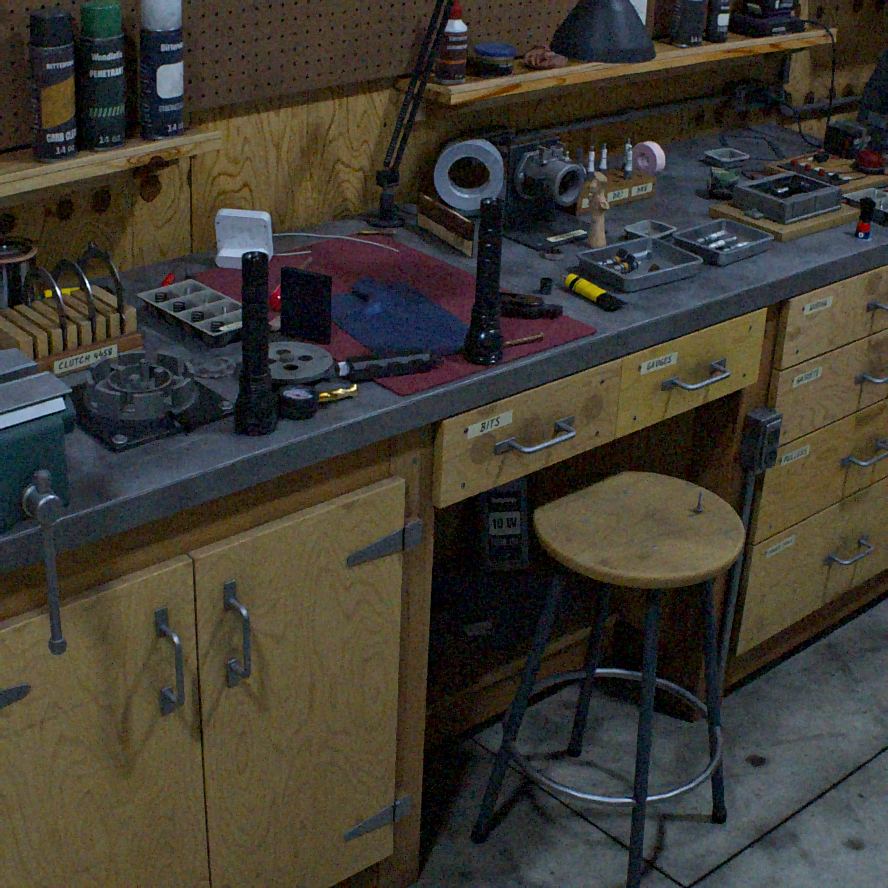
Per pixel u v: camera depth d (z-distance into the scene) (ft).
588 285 7.945
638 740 7.837
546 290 7.976
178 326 7.399
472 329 7.112
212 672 6.589
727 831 8.788
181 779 6.696
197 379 6.901
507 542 10.158
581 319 7.720
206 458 6.244
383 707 7.453
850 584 10.346
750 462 8.849
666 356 7.951
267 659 6.789
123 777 6.454
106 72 7.136
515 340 7.343
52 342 6.824
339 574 6.902
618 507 7.959
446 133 9.260
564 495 8.035
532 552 10.465
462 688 9.126
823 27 10.640
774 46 10.297
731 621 9.416
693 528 7.795
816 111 11.765
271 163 8.465
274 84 8.174
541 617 8.028
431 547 7.366
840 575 10.193
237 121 8.204
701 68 10.535
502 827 8.760
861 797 9.085
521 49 9.300
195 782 6.763
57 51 6.898
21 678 5.892
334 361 7.136
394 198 9.175
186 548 6.329
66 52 6.932
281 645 6.817
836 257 8.759
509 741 8.328
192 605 6.371
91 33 7.052
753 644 9.716
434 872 8.397
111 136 7.286
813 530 9.702
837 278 8.821
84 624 6.014
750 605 9.501
